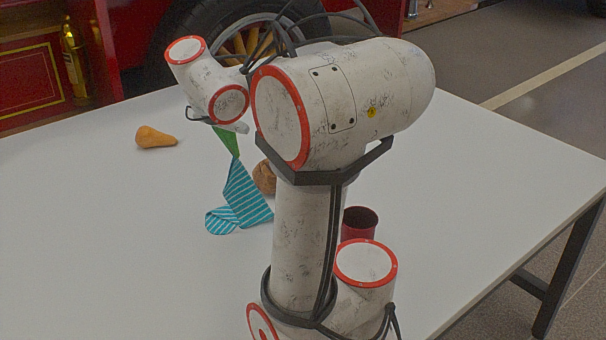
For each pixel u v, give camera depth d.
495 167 1.513
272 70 0.534
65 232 1.252
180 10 2.140
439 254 1.213
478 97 3.552
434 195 1.398
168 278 1.137
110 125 1.670
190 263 1.176
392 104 0.567
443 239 1.256
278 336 0.785
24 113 2.123
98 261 1.175
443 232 1.277
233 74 0.919
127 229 1.265
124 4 2.167
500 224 1.305
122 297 1.091
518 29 4.671
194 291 1.108
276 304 0.775
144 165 1.490
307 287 0.731
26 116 2.134
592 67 4.005
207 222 1.288
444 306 1.087
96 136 1.614
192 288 1.115
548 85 3.727
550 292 1.811
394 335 1.025
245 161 1.515
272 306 0.767
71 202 1.346
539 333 1.915
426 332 1.032
